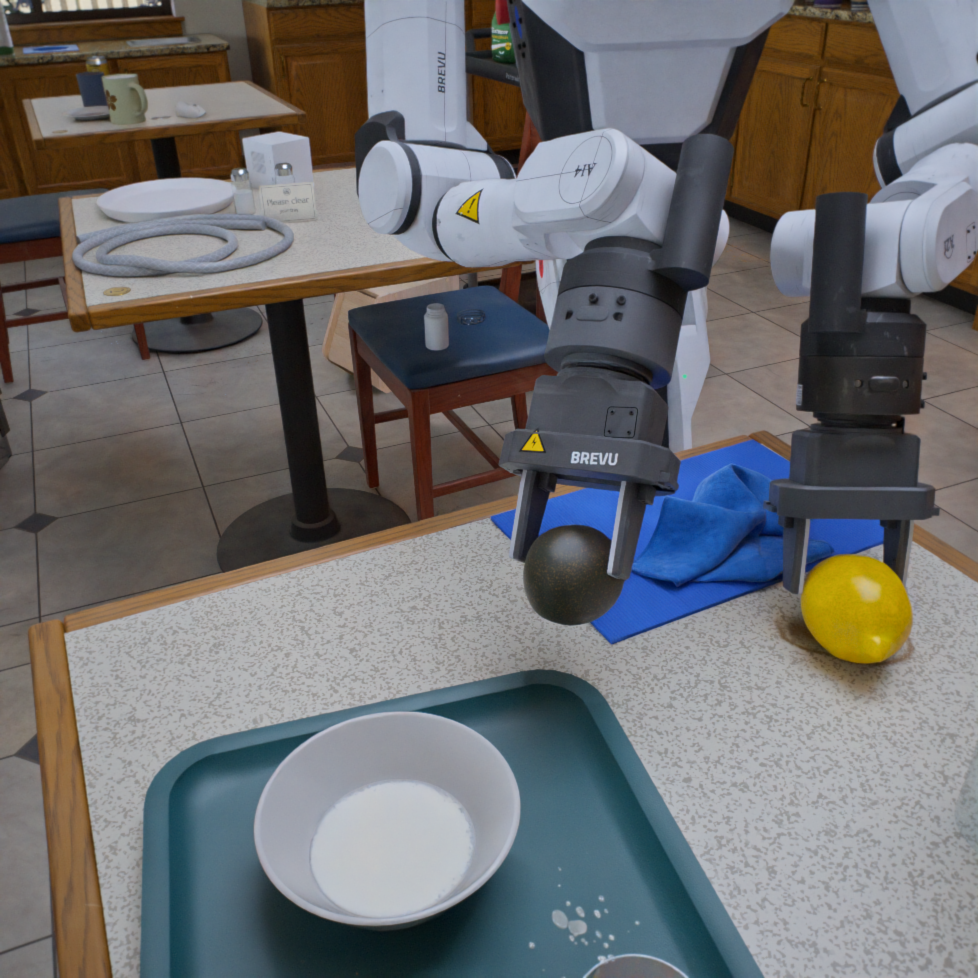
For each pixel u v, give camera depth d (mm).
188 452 2618
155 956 510
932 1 856
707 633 759
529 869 571
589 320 622
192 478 2495
